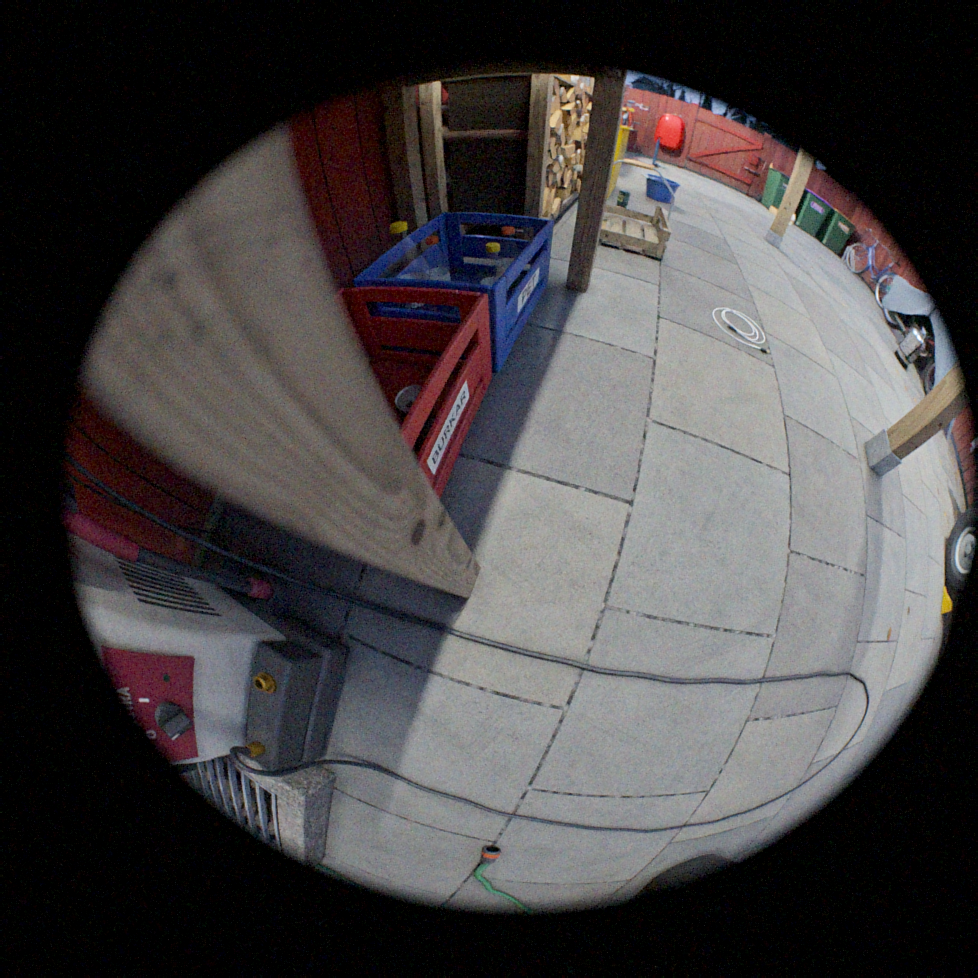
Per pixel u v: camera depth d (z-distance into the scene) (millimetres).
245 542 555
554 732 455
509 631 524
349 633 508
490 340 619
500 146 535
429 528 226
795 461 663
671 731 445
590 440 658
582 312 808
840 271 1720
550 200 847
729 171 2325
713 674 487
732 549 581
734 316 871
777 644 500
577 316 800
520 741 446
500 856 306
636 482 630
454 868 273
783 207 1007
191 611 242
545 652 512
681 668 496
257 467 66
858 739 309
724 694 468
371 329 610
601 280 881
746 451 666
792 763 353
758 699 454
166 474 374
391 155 450
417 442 581
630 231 1031
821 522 603
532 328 775
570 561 571
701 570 566
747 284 994
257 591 388
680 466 644
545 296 831
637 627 528
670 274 937
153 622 150
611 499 615
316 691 374
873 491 644
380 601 534
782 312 942
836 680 438
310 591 530
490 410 678
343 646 480
